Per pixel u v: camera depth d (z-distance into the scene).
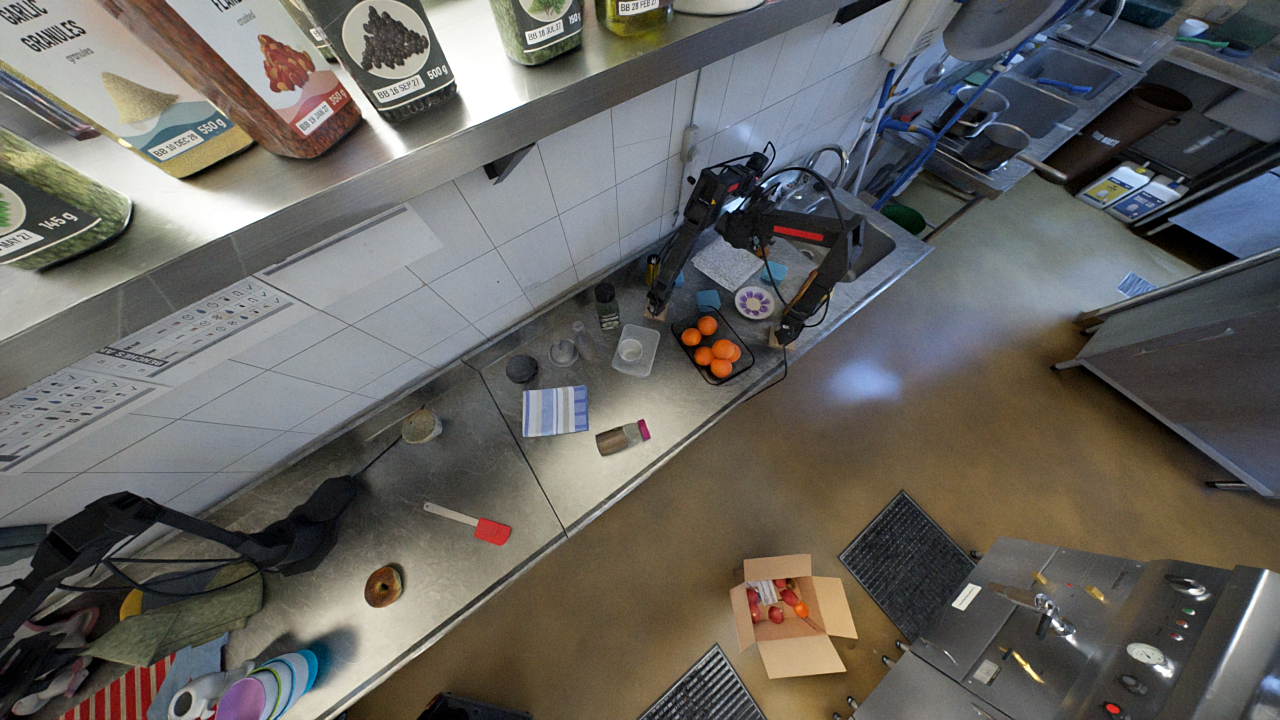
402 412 0.920
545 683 1.335
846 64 0.944
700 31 0.286
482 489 0.849
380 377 0.799
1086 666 0.812
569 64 0.270
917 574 1.441
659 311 1.016
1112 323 1.707
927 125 1.432
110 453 0.530
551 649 1.384
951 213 2.368
